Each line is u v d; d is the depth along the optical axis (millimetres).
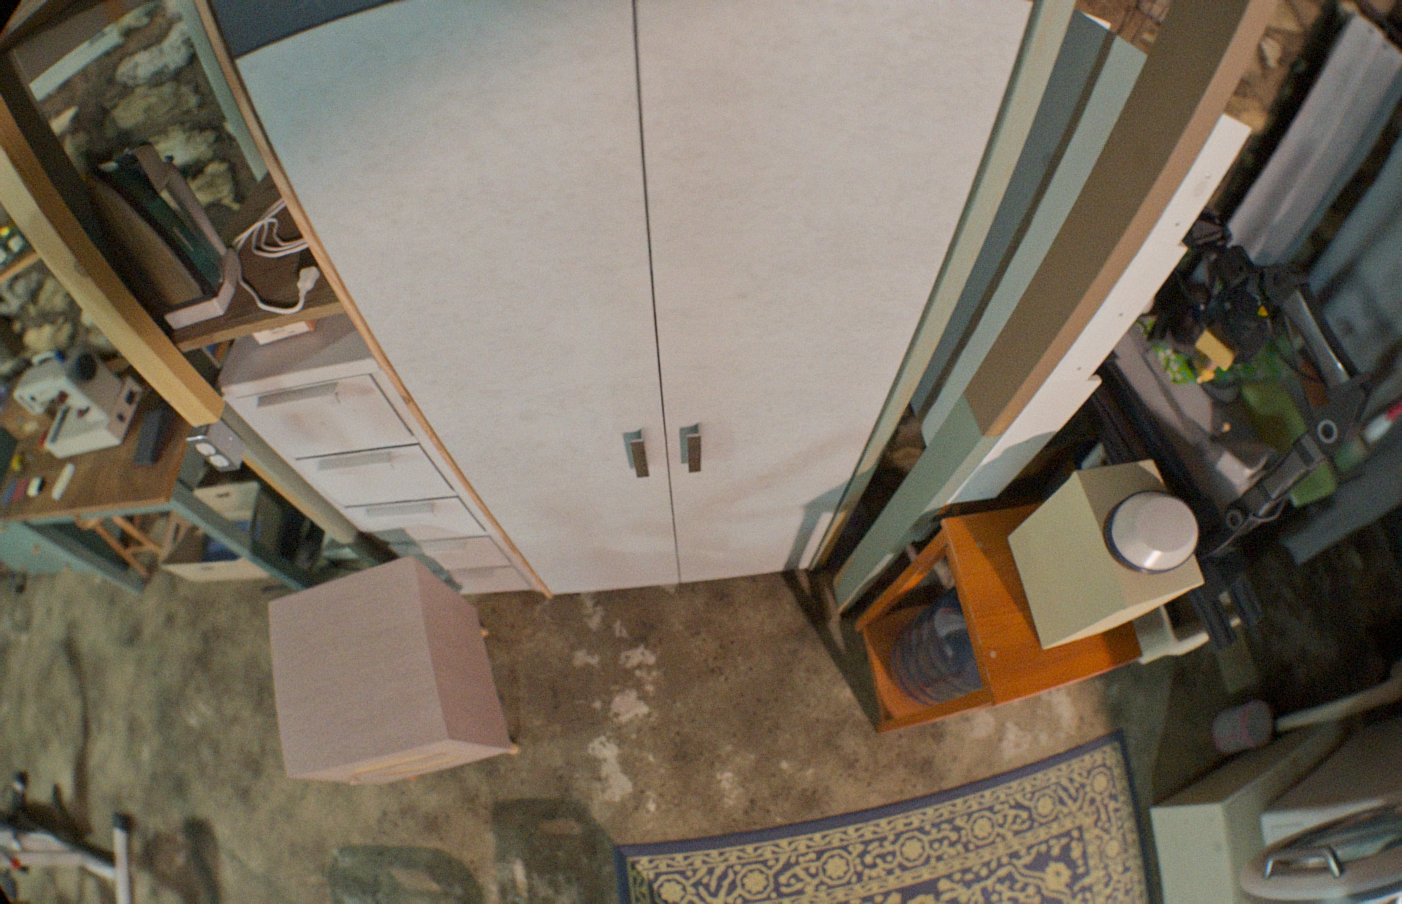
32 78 237
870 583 1382
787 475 1133
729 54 430
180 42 599
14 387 944
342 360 717
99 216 388
